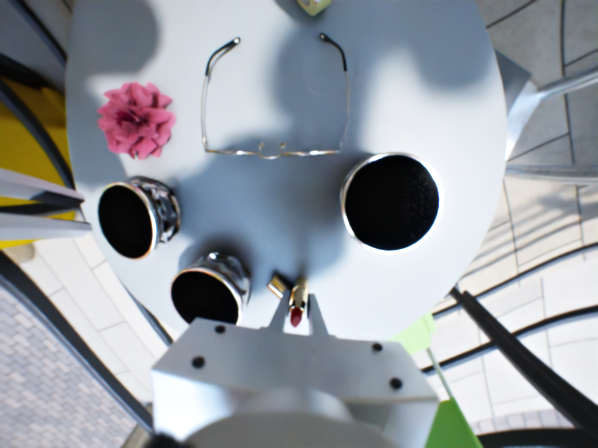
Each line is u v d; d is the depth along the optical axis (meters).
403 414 0.079
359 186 0.176
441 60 0.189
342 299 0.268
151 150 0.219
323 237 0.249
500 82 0.188
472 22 0.176
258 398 0.072
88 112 0.231
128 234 0.207
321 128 0.219
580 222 0.899
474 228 0.231
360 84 0.204
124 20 0.199
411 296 0.260
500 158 0.208
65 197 0.136
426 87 0.198
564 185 0.861
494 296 1.046
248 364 0.092
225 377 0.081
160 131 0.224
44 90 0.873
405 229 0.181
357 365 0.100
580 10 0.699
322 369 0.095
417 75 0.196
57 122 0.773
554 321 0.618
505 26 0.721
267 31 0.196
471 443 0.395
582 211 0.884
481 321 0.768
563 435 0.433
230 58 0.206
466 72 0.189
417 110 0.205
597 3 0.694
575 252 0.796
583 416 0.443
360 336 0.282
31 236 0.112
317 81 0.206
